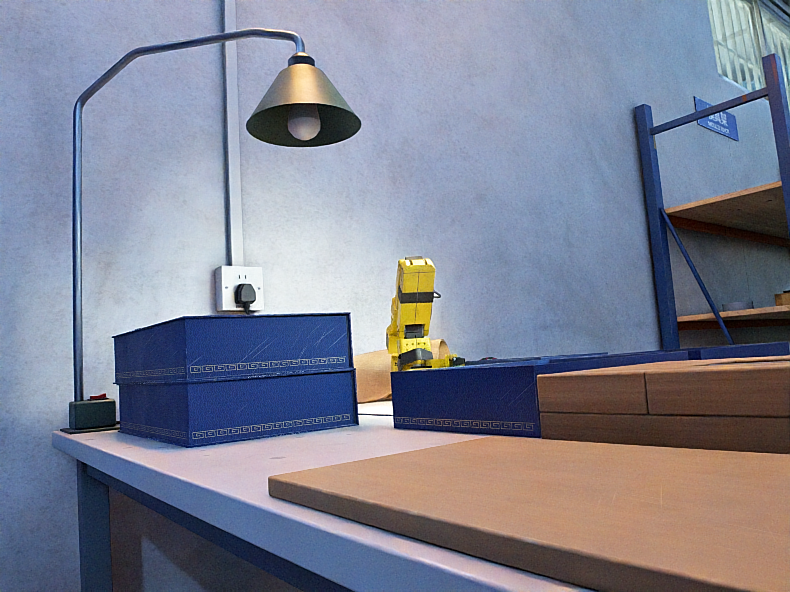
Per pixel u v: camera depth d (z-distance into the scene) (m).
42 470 0.977
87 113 1.090
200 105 1.226
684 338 2.300
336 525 0.290
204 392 0.655
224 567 1.138
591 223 2.013
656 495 0.255
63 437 0.862
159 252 1.140
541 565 0.204
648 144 2.222
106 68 1.120
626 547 0.192
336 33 1.462
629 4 2.381
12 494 0.946
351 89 1.469
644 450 0.368
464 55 1.735
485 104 1.762
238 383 0.680
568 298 1.885
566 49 2.059
